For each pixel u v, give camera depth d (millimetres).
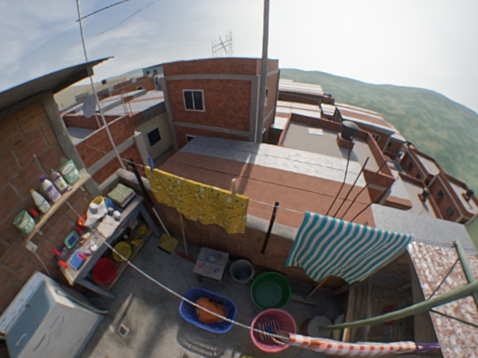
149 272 1785
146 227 2120
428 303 282
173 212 1723
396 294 1038
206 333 1302
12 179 598
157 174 662
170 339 1207
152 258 1936
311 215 474
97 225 1368
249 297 1622
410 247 684
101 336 1030
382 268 899
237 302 1579
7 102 345
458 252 244
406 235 362
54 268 997
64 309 741
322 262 579
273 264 1626
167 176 637
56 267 1022
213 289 1690
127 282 1639
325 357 995
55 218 1052
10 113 479
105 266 1603
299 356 1061
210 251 1647
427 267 516
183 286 1697
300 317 1403
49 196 915
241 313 1483
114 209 1551
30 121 666
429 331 261
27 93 450
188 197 659
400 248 381
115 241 1899
